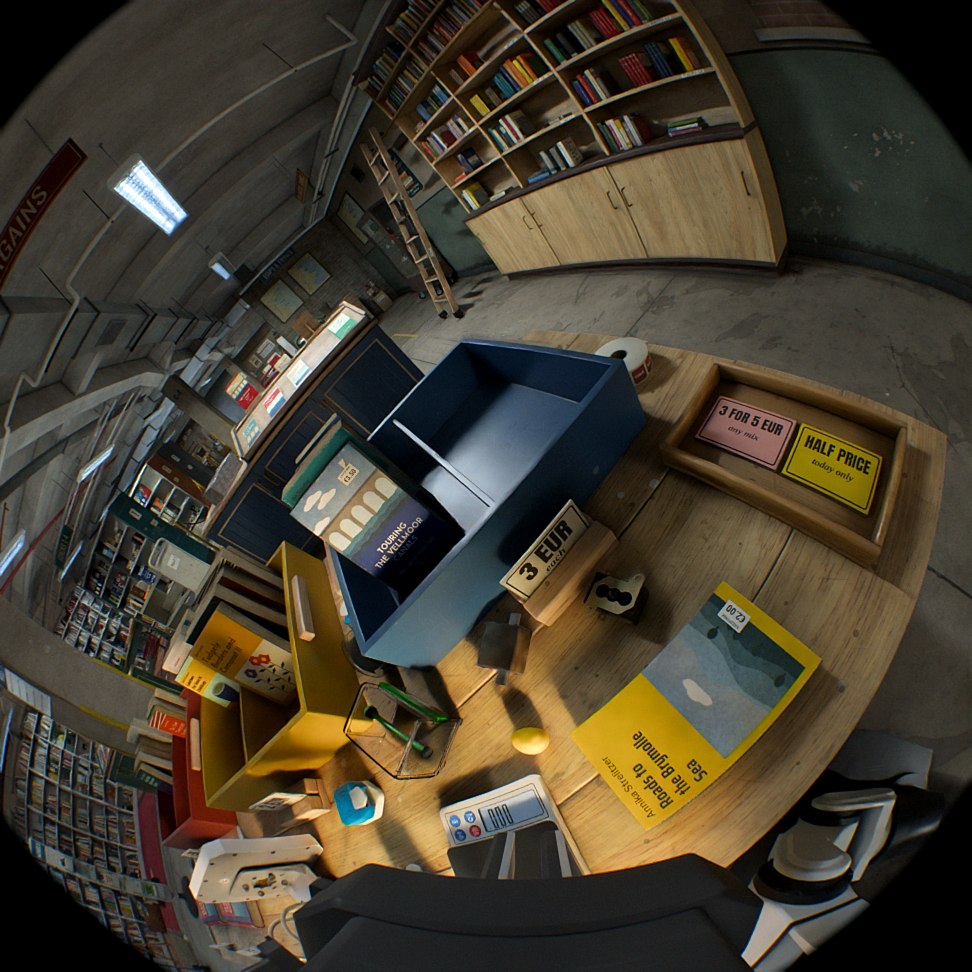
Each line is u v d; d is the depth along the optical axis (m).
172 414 9.077
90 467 3.284
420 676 0.394
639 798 0.169
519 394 0.607
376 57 1.378
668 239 1.606
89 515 5.707
